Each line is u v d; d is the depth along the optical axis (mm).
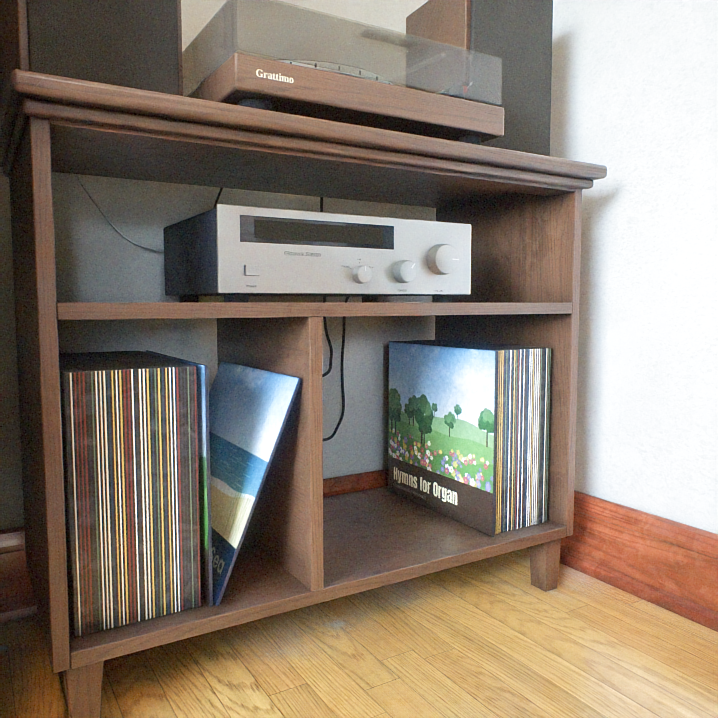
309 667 913
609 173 1184
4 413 1053
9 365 1052
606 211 1193
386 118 870
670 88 1076
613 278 1186
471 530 1123
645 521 1136
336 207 1340
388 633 1007
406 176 965
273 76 771
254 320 1023
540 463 1146
